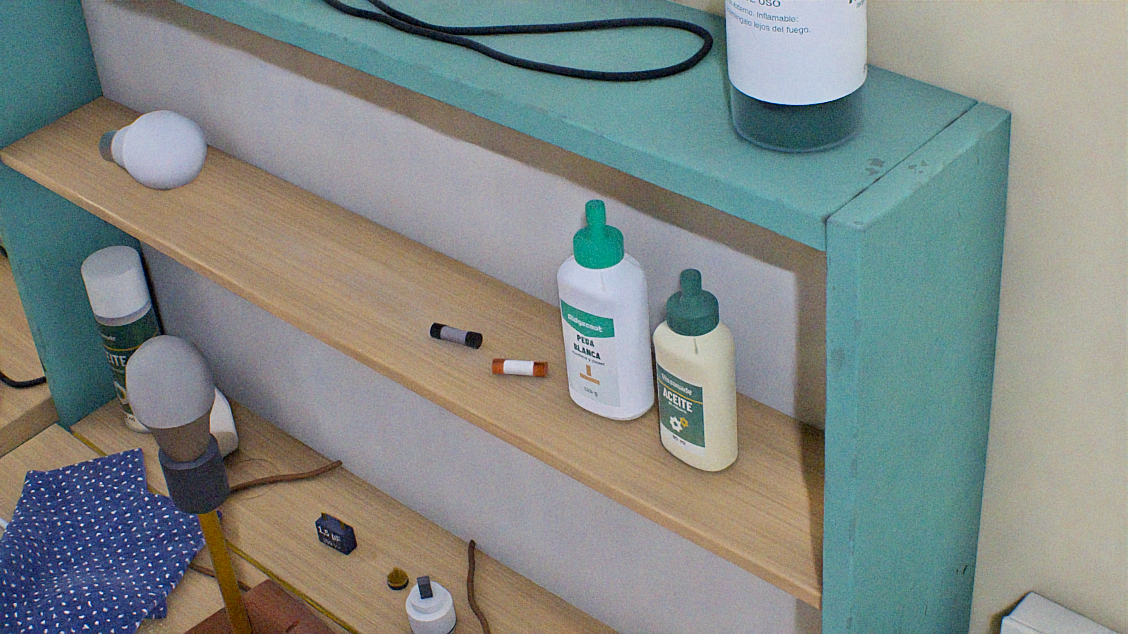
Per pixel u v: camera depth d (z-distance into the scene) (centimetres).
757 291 94.9
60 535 135.4
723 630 114.1
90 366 148.2
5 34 129.4
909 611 89.2
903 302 75.5
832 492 79.6
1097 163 75.7
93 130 133.9
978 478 89.9
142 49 130.4
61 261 141.8
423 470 131.8
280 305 111.4
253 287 113.3
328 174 120.1
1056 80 75.0
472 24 88.9
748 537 90.2
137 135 121.3
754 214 74.0
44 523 136.1
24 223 137.4
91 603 126.2
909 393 79.3
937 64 79.5
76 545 134.3
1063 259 79.9
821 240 71.9
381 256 115.1
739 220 93.1
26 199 136.7
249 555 133.4
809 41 72.0
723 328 91.4
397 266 114.0
